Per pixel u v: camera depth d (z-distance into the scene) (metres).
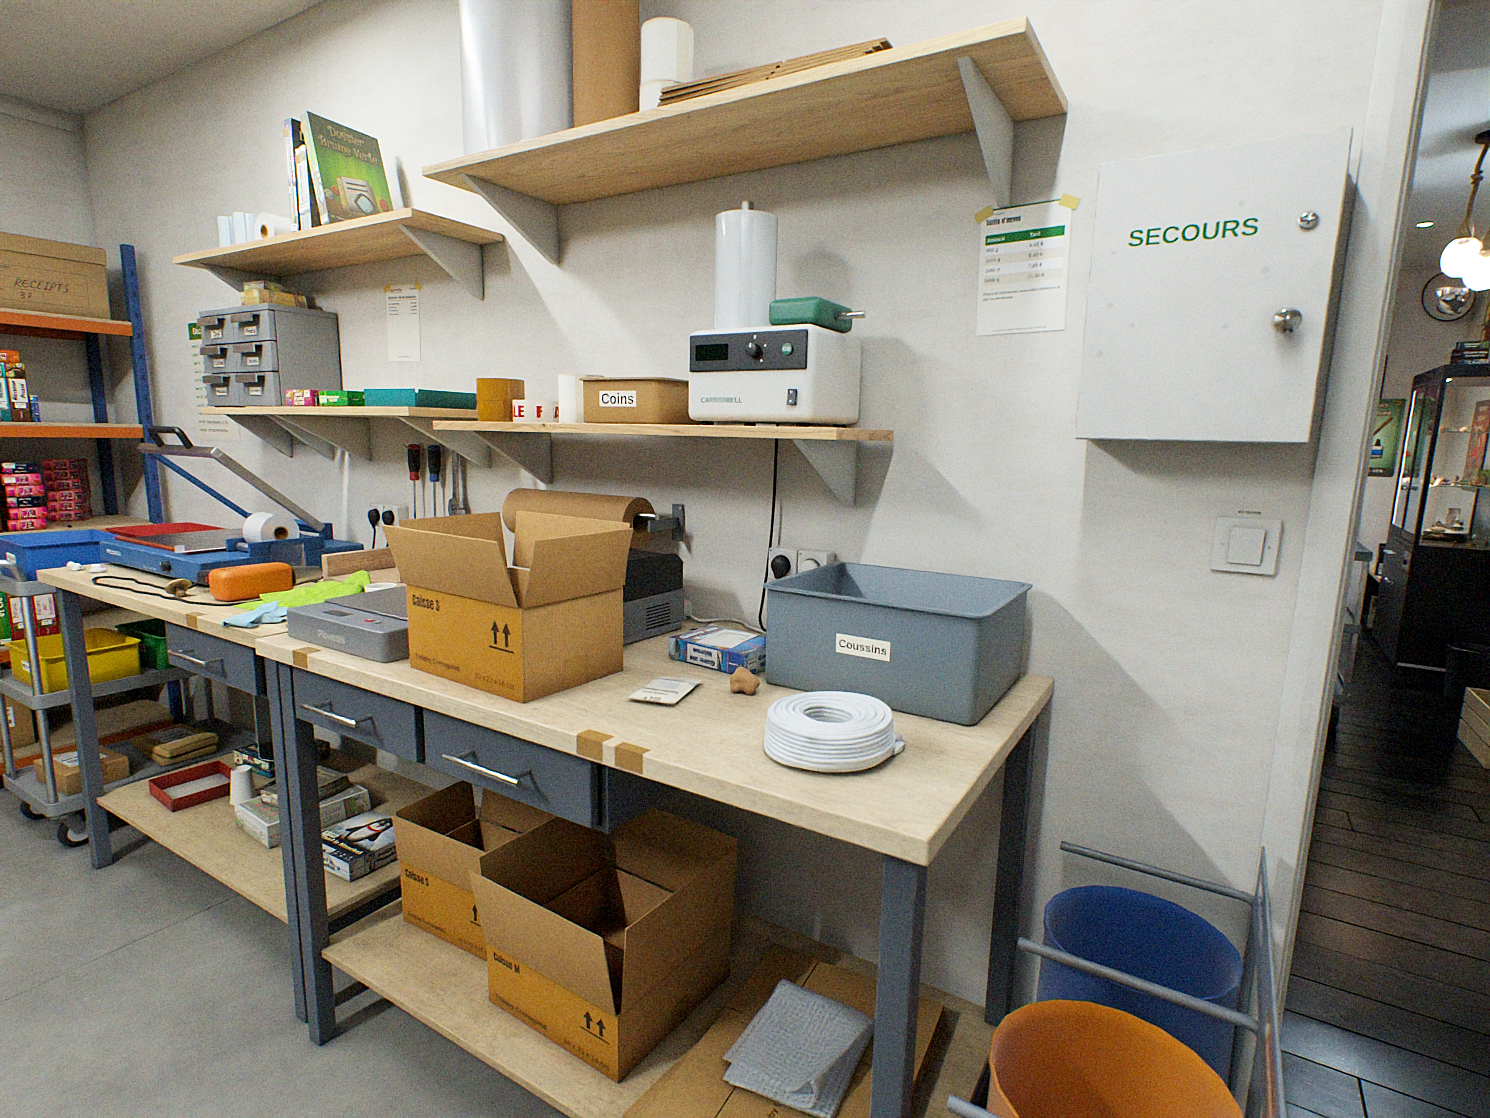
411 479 2.220
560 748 1.096
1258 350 1.064
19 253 2.689
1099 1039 1.044
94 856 2.296
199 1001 1.787
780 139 1.395
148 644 2.606
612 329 1.815
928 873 1.573
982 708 1.163
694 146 1.439
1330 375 1.118
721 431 1.370
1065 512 1.345
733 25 1.552
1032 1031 1.043
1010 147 1.292
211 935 2.017
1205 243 1.080
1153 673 1.305
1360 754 3.383
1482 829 2.738
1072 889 1.312
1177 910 1.271
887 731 0.988
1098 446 1.303
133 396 3.165
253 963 1.916
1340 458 1.125
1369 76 1.064
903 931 0.880
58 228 3.062
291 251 2.120
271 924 2.067
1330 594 1.154
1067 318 1.302
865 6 1.410
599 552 1.256
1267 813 1.232
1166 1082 0.995
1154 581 1.286
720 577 1.747
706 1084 1.282
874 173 1.442
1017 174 1.314
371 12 2.108
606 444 1.872
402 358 2.230
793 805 0.900
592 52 1.514
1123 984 1.046
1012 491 1.387
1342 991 1.907
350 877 1.882
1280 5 1.104
